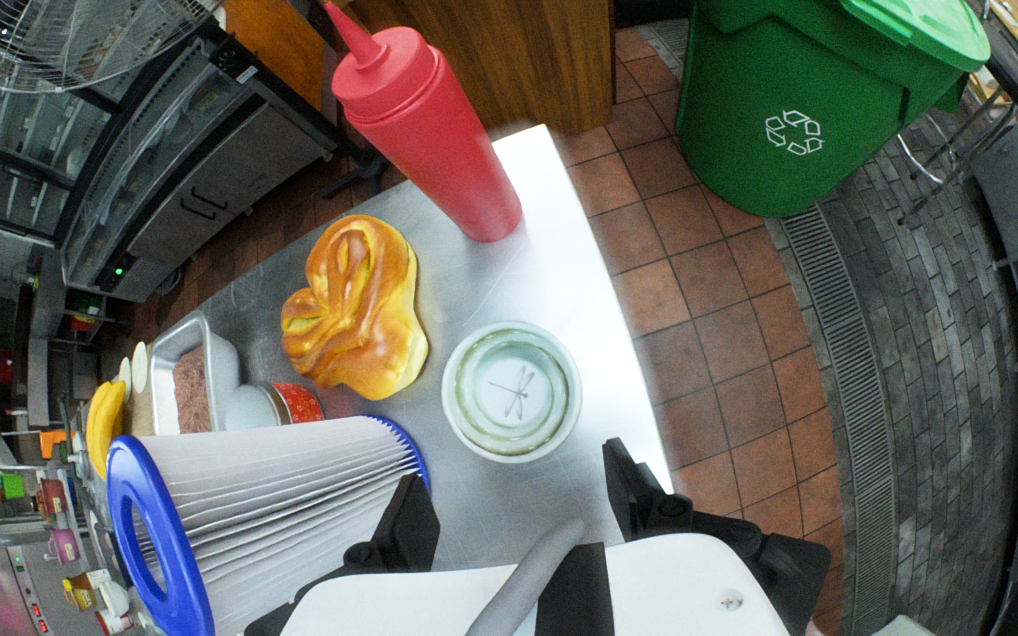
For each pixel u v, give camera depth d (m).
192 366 0.329
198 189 1.177
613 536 0.226
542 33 0.720
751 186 0.836
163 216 1.194
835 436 0.806
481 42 0.714
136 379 0.387
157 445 0.103
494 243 0.280
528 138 0.287
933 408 0.674
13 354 1.195
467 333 0.275
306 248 0.334
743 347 0.938
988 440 0.514
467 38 0.692
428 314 0.286
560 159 0.277
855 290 0.845
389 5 0.546
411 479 0.129
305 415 0.277
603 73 0.895
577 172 1.148
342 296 0.253
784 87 0.474
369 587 0.062
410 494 0.121
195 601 0.072
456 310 0.280
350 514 0.176
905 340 0.756
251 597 0.100
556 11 0.657
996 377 0.539
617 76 1.163
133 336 1.913
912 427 0.702
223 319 0.361
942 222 0.717
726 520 0.080
